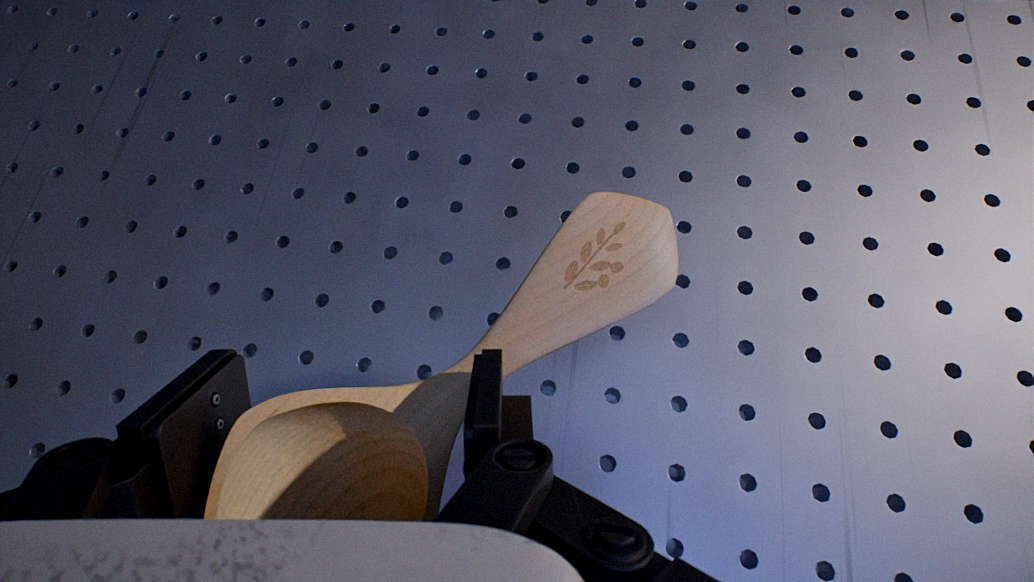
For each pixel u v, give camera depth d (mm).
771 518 203
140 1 322
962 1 280
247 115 287
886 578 193
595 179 259
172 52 306
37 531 76
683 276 240
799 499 204
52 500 93
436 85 285
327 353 237
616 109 272
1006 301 225
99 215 271
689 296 235
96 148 286
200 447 127
